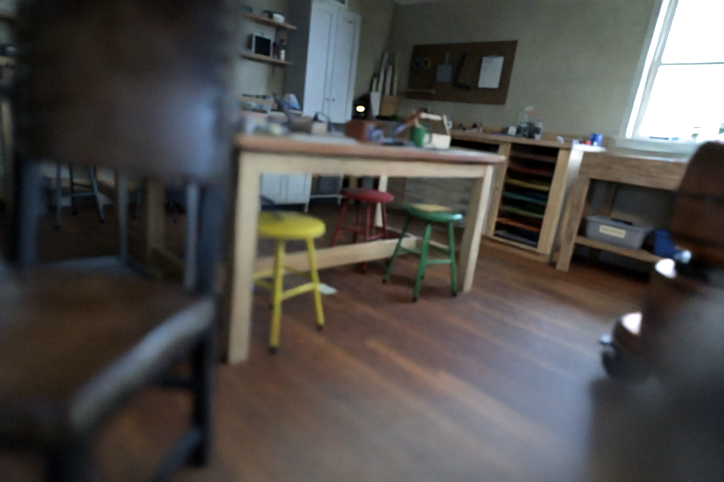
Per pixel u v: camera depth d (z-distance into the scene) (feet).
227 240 4.907
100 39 3.088
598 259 12.331
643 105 11.781
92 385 2.103
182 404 4.378
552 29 12.855
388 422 4.482
